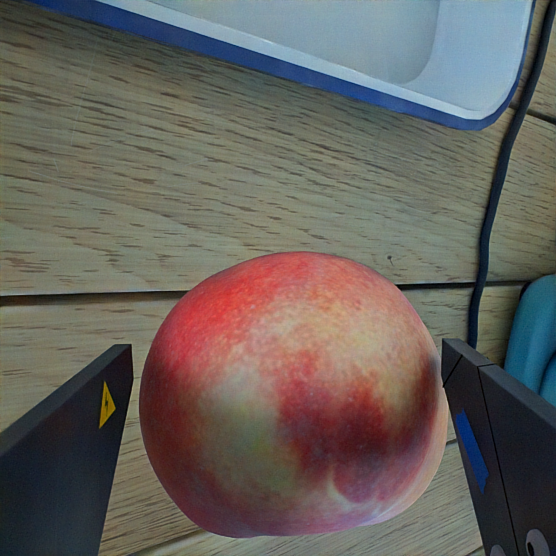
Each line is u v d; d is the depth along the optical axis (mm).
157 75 195
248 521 111
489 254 367
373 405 104
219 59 164
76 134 182
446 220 327
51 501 82
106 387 108
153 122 198
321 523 109
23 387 190
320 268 123
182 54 200
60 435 86
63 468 87
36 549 77
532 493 80
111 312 205
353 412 103
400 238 304
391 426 106
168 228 212
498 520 93
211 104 211
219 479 106
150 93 195
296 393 102
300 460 101
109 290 203
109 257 199
